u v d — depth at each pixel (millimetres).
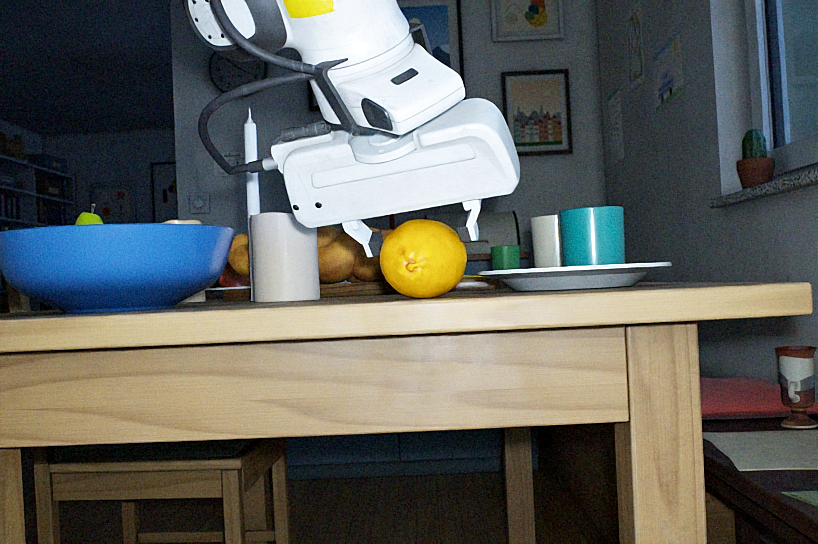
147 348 705
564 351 699
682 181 2489
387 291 1060
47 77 6195
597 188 3522
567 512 2525
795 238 1749
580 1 3534
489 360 700
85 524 2628
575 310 629
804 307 626
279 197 3547
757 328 1975
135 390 705
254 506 1897
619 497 749
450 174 653
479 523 2458
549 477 2980
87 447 1512
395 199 675
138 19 5004
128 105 7264
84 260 724
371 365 702
